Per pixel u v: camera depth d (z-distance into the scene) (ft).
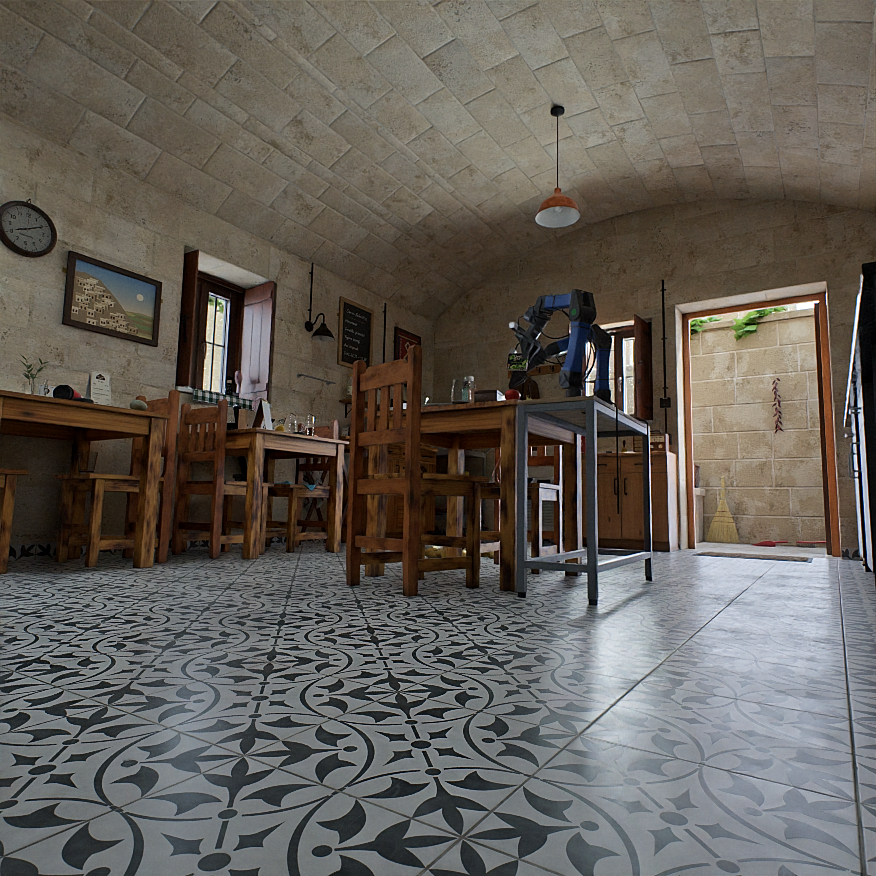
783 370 20.002
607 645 4.725
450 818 2.067
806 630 5.526
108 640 4.576
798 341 19.845
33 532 10.537
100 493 9.595
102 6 9.735
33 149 10.831
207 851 1.850
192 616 5.576
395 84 12.411
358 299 18.185
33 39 9.795
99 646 4.386
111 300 11.811
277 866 1.780
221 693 3.359
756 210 16.150
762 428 20.152
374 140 13.769
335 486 13.232
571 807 2.161
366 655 4.256
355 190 15.050
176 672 3.754
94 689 3.397
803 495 19.316
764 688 3.675
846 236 14.956
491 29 11.256
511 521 7.711
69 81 10.505
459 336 21.017
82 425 8.818
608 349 9.078
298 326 16.057
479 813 2.105
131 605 6.102
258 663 3.994
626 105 13.177
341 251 16.741
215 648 4.380
